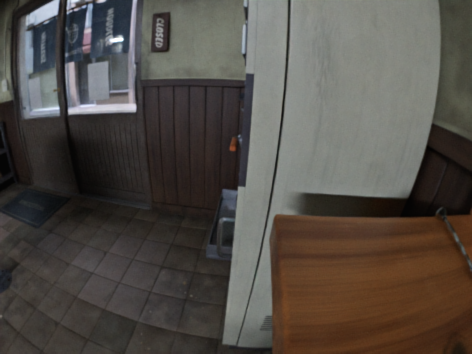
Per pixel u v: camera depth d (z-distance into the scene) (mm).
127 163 1633
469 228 139
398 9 200
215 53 1164
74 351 563
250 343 644
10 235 1108
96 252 1191
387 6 204
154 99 1323
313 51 261
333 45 252
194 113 1331
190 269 1169
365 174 324
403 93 257
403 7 195
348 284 117
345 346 76
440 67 230
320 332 87
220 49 1151
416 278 106
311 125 306
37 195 1677
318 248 152
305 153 325
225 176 1482
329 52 258
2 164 1861
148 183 1595
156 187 1595
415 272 112
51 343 549
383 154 304
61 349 544
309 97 290
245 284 475
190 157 1458
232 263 446
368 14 219
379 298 100
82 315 760
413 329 70
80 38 1345
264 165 344
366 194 338
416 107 260
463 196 191
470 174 179
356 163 319
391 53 236
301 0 231
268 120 315
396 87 256
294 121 308
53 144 1620
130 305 889
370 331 80
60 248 1149
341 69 264
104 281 997
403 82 250
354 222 181
